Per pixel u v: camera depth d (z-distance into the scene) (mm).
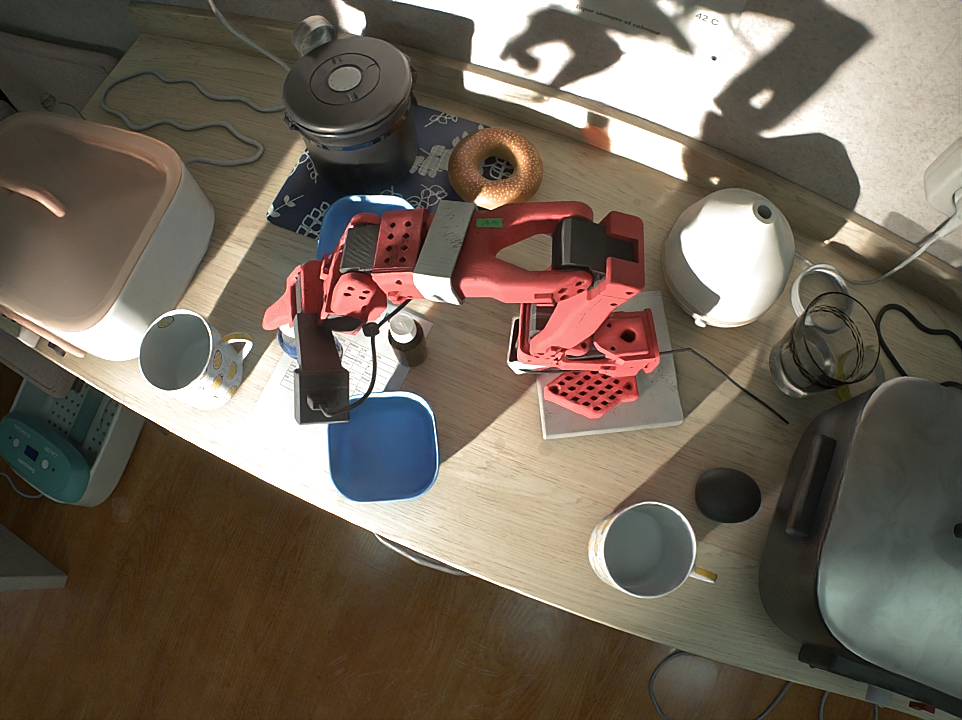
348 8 626
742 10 437
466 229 371
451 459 586
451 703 1271
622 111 632
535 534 565
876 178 535
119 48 855
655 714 1254
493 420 596
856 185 561
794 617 446
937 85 400
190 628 1312
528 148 644
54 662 1268
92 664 1272
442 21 602
